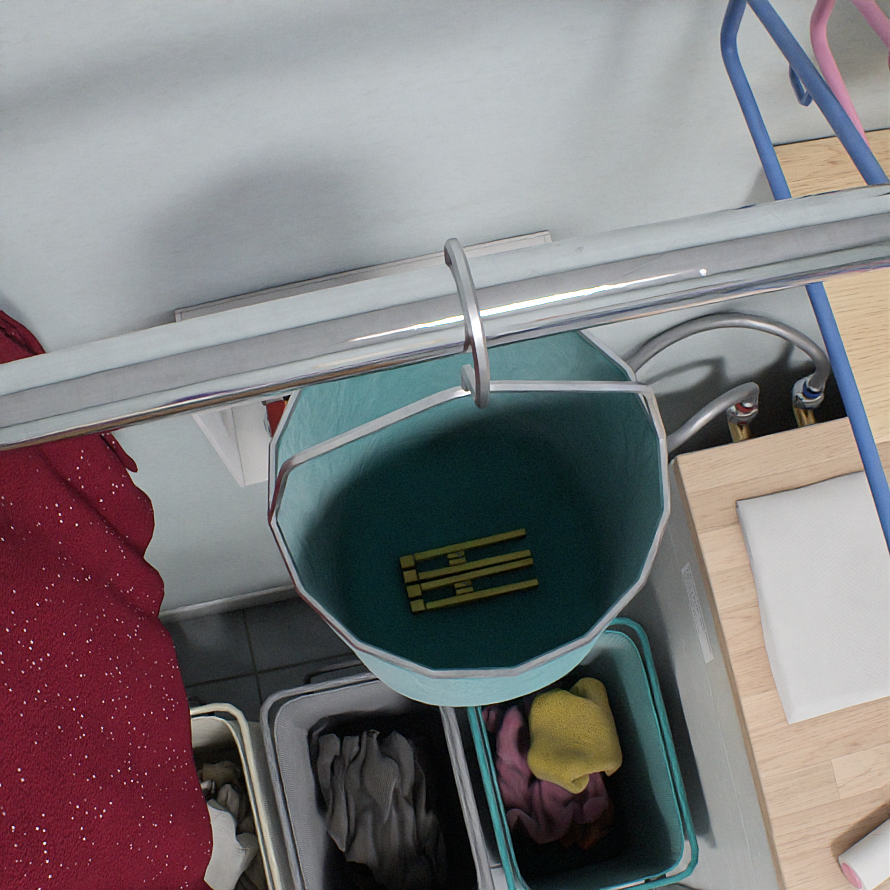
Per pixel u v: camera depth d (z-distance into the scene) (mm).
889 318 865
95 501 983
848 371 548
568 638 682
